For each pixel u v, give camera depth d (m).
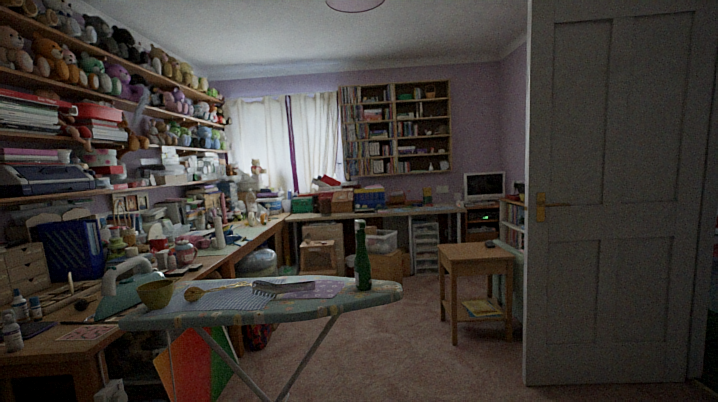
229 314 0.982
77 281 1.848
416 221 3.910
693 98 1.659
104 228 2.168
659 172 1.730
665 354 1.867
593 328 1.867
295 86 4.159
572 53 1.651
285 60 3.823
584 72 1.664
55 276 1.848
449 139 4.116
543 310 1.843
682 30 1.627
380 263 3.402
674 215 1.748
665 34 1.631
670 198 1.749
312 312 0.982
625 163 1.727
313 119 4.144
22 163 1.641
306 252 3.469
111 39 2.242
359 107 4.043
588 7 1.606
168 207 2.979
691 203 1.737
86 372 1.133
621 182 1.728
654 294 1.829
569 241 1.795
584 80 1.669
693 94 1.656
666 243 1.785
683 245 1.771
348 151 4.206
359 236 1.095
